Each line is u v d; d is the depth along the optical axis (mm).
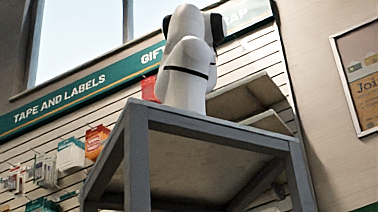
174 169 1264
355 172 2072
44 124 2918
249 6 2661
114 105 2763
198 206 1443
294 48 2488
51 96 2950
